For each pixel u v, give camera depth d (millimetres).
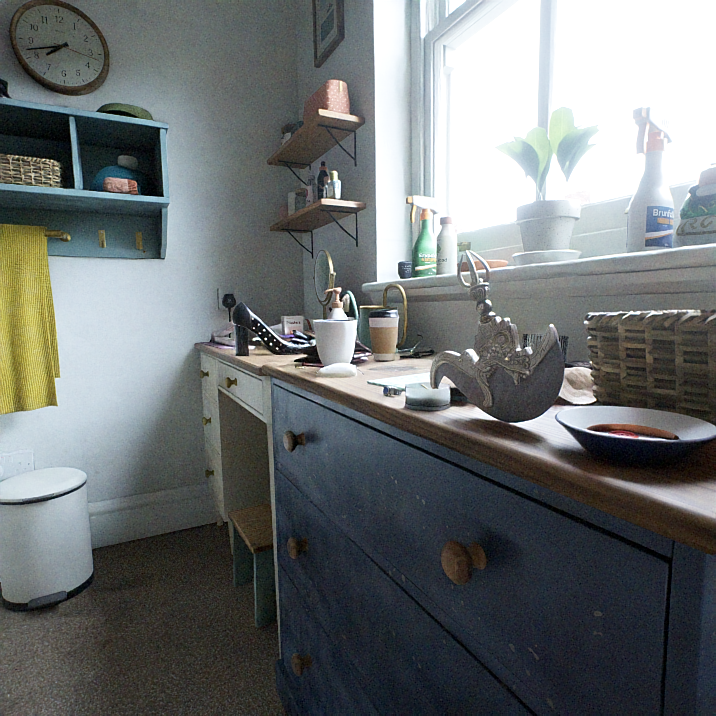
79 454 1723
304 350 960
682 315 397
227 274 1907
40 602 1362
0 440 1610
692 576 273
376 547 622
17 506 1357
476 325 1098
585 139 862
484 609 438
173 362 1843
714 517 253
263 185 1941
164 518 1861
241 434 1621
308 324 1753
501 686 425
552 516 361
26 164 1367
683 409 409
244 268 1936
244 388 1232
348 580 710
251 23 1860
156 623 1329
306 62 1873
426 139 1456
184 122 1782
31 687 1109
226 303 1855
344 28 1573
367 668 672
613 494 299
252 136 1902
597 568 329
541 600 376
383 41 1424
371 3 1412
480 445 408
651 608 296
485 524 429
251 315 1262
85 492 1515
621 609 315
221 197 1869
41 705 1058
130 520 1804
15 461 1605
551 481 342
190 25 1761
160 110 1741
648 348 425
